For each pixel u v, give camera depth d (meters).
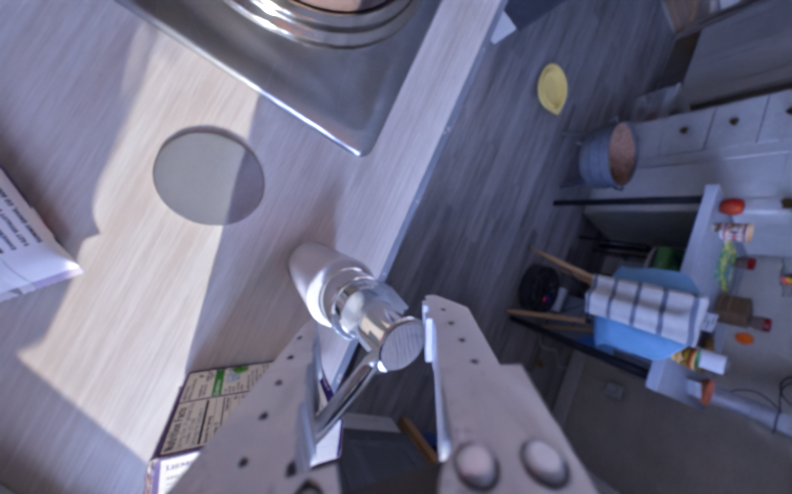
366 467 0.936
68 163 0.142
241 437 0.055
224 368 0.185
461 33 0.253
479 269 1.566
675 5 2.399
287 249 0.199
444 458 0.062
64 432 0.152
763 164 1.358
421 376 1.441
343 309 0.107
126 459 0.167
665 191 1.641
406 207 0.244
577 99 1.848
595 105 1.961
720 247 1.298
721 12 2.333
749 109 1.481
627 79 2.138
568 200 1.755
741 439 1.422
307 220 0.204
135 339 0.163
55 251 0.137
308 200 0.203
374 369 0.084
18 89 0.132
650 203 1.394
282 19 0.176
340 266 0.135
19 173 0.135
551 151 1.772
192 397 0.154
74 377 0.152
